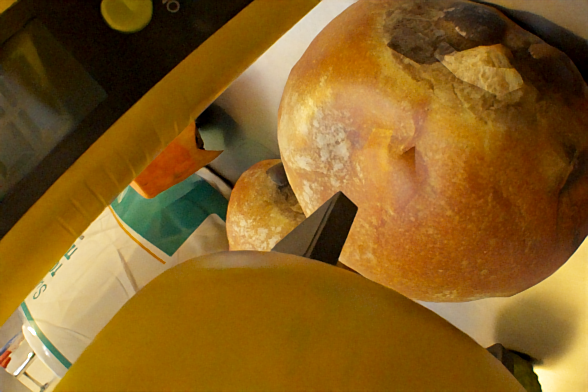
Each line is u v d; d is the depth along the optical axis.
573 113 0.102
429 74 0.107
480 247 0.111
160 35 0.057
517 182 0.103
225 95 0.274
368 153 0.121
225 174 0.385
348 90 0.118
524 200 0.104
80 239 0.401
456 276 0.121
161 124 0.058
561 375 0.256
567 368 0.244
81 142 0.053
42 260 0.053
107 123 0.054
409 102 0.108
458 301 0.138
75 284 0.358
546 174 0.101
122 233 0.375
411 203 0.113
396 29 0.115
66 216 0.053
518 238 0.109
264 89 0.239
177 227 0.374
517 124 0.099
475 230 0.109
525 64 0.108
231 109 0.283
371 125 0.118
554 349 0.239
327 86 0.122
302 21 0.178
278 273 0.051
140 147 0.057
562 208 0.108
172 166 0.306
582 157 0.104
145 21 0.055
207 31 0.059
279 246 0.087
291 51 0.199
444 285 0.125
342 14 0.134
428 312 0.053
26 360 0.994
